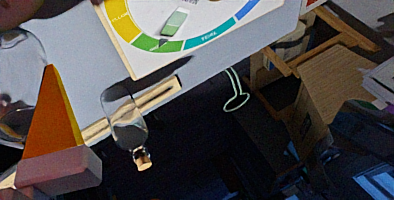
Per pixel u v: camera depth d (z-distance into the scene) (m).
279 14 0.363
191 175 4.063
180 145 2.944
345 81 1.347
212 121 2.793
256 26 0.363
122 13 0.239
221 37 0.350
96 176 0.112
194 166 3.768
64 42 0.256
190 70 0.379
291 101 2.260
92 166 0.111
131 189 3.402
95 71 0.302
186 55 0.349
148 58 0.299
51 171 0.107
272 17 0.362
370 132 1.627
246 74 2.301
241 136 2.596
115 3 0.228
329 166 3.058
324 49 1.481
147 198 4.034
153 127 2.004
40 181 0.107
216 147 3.516
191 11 0.268
